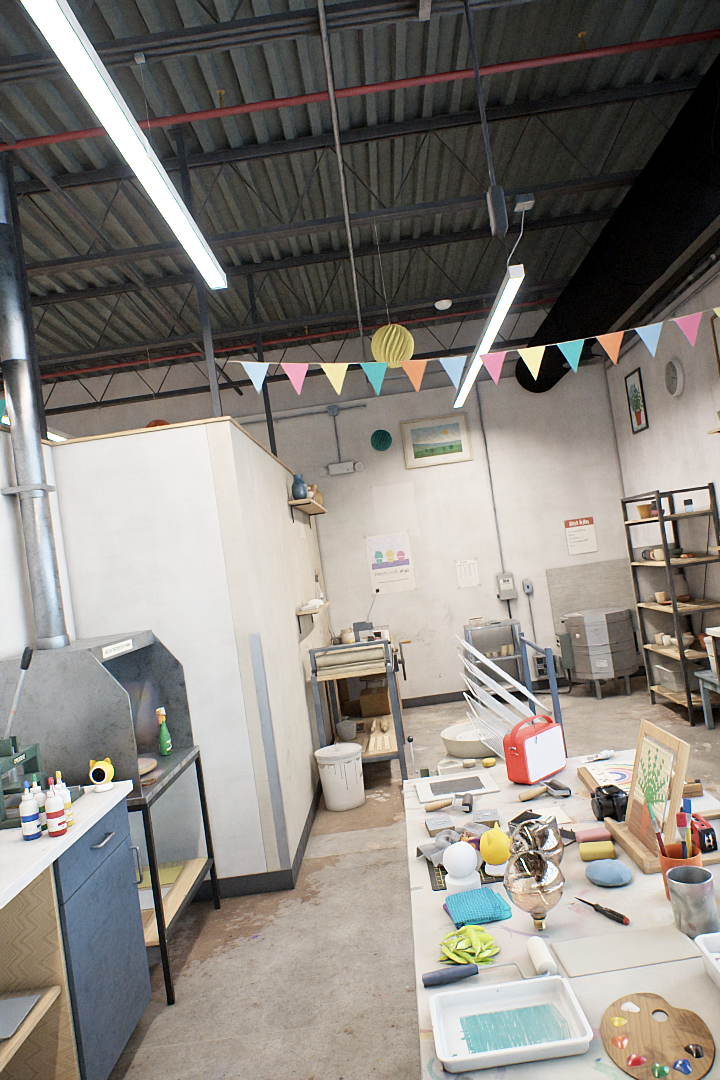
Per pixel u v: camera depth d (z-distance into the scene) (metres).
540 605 8.095
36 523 3.425
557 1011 1.354
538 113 4.333
